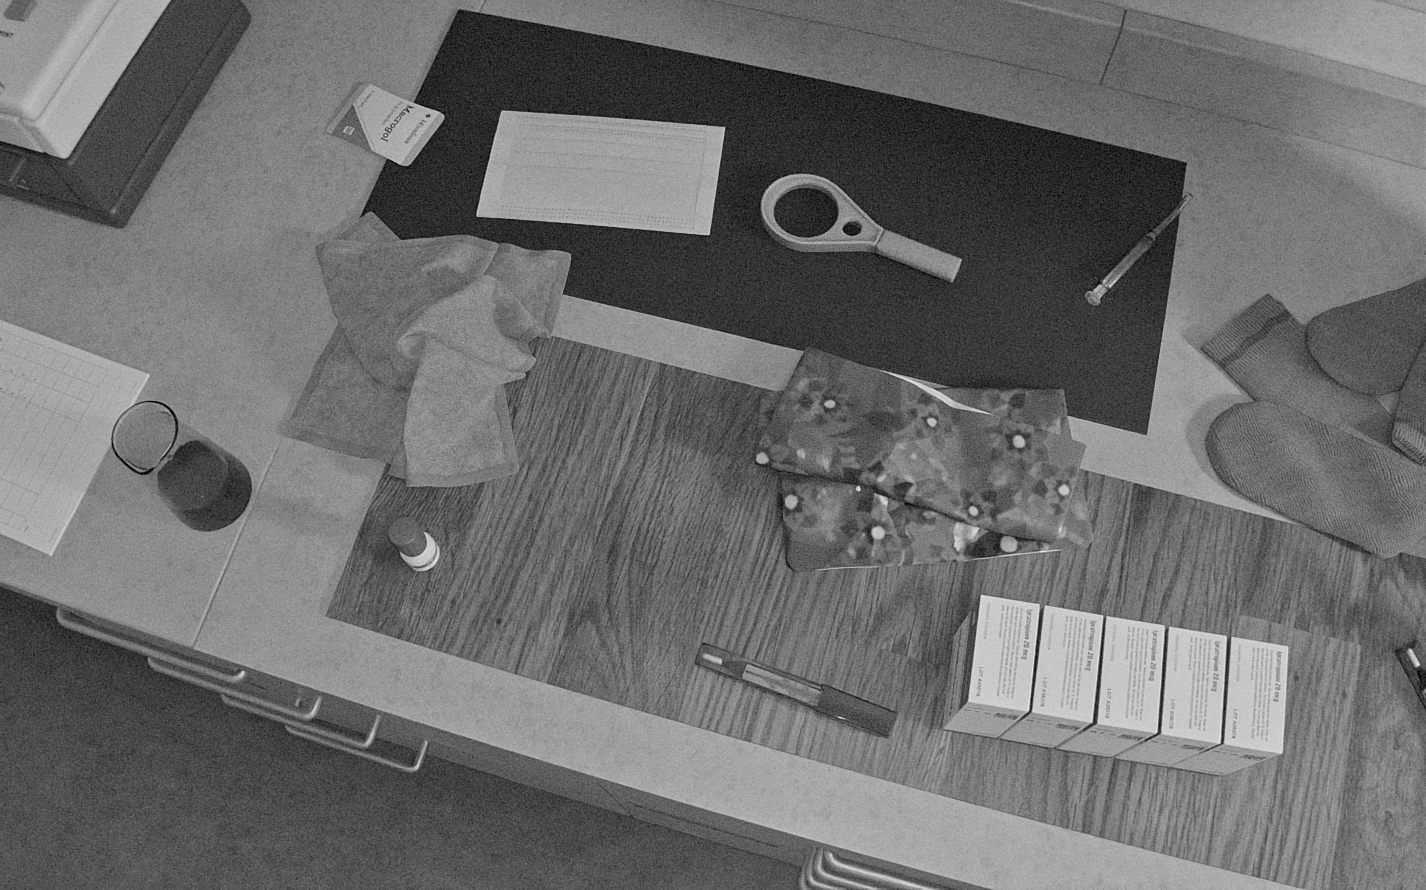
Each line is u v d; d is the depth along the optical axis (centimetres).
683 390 84.0
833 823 73.4
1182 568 78.4
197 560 80.7
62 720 167.1
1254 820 72.3
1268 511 79.9
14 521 81.7
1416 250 87.1
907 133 91.5
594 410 83.7
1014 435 80.1
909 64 94.2
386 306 85.7
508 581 79.3
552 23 96.7
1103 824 72.6
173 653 86.6
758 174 90.5
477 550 80.2
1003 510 78.3
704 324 85.9
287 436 83.7
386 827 161.0
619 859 158.8
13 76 76.7
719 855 158.7
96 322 87.8
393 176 91.4
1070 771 73.9
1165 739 65.9
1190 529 79.4
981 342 84.9
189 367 86.1
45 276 89.4
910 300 86.2
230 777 163.8
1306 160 90.2
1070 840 72.6
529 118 92.6
